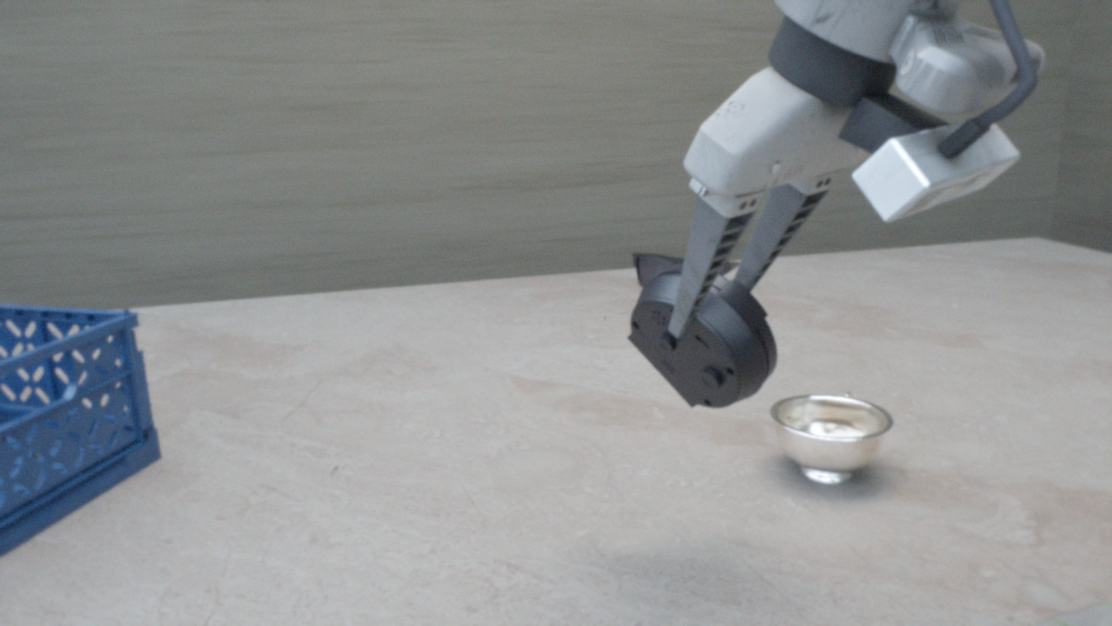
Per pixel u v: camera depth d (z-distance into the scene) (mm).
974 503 614
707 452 710
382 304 1203
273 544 578
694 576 533
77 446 629
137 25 1370
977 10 1794
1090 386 836
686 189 1707
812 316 1103
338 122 1495
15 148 1363
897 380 866
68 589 526
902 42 346
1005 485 639
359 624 491
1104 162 1833
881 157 340
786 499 628
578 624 488
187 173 1446
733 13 1646
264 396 856
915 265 1384
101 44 1362
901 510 607
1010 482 643
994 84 330
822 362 926
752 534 581
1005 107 326
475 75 1540
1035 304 1138
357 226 1547
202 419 799
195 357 983
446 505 630
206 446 738
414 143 1539
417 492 650
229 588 527
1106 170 1830
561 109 1599
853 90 373
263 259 1515
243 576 540
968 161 354
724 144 374
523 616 497
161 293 1480
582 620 492
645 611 499
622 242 1697
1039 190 1954
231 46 1417
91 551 570
